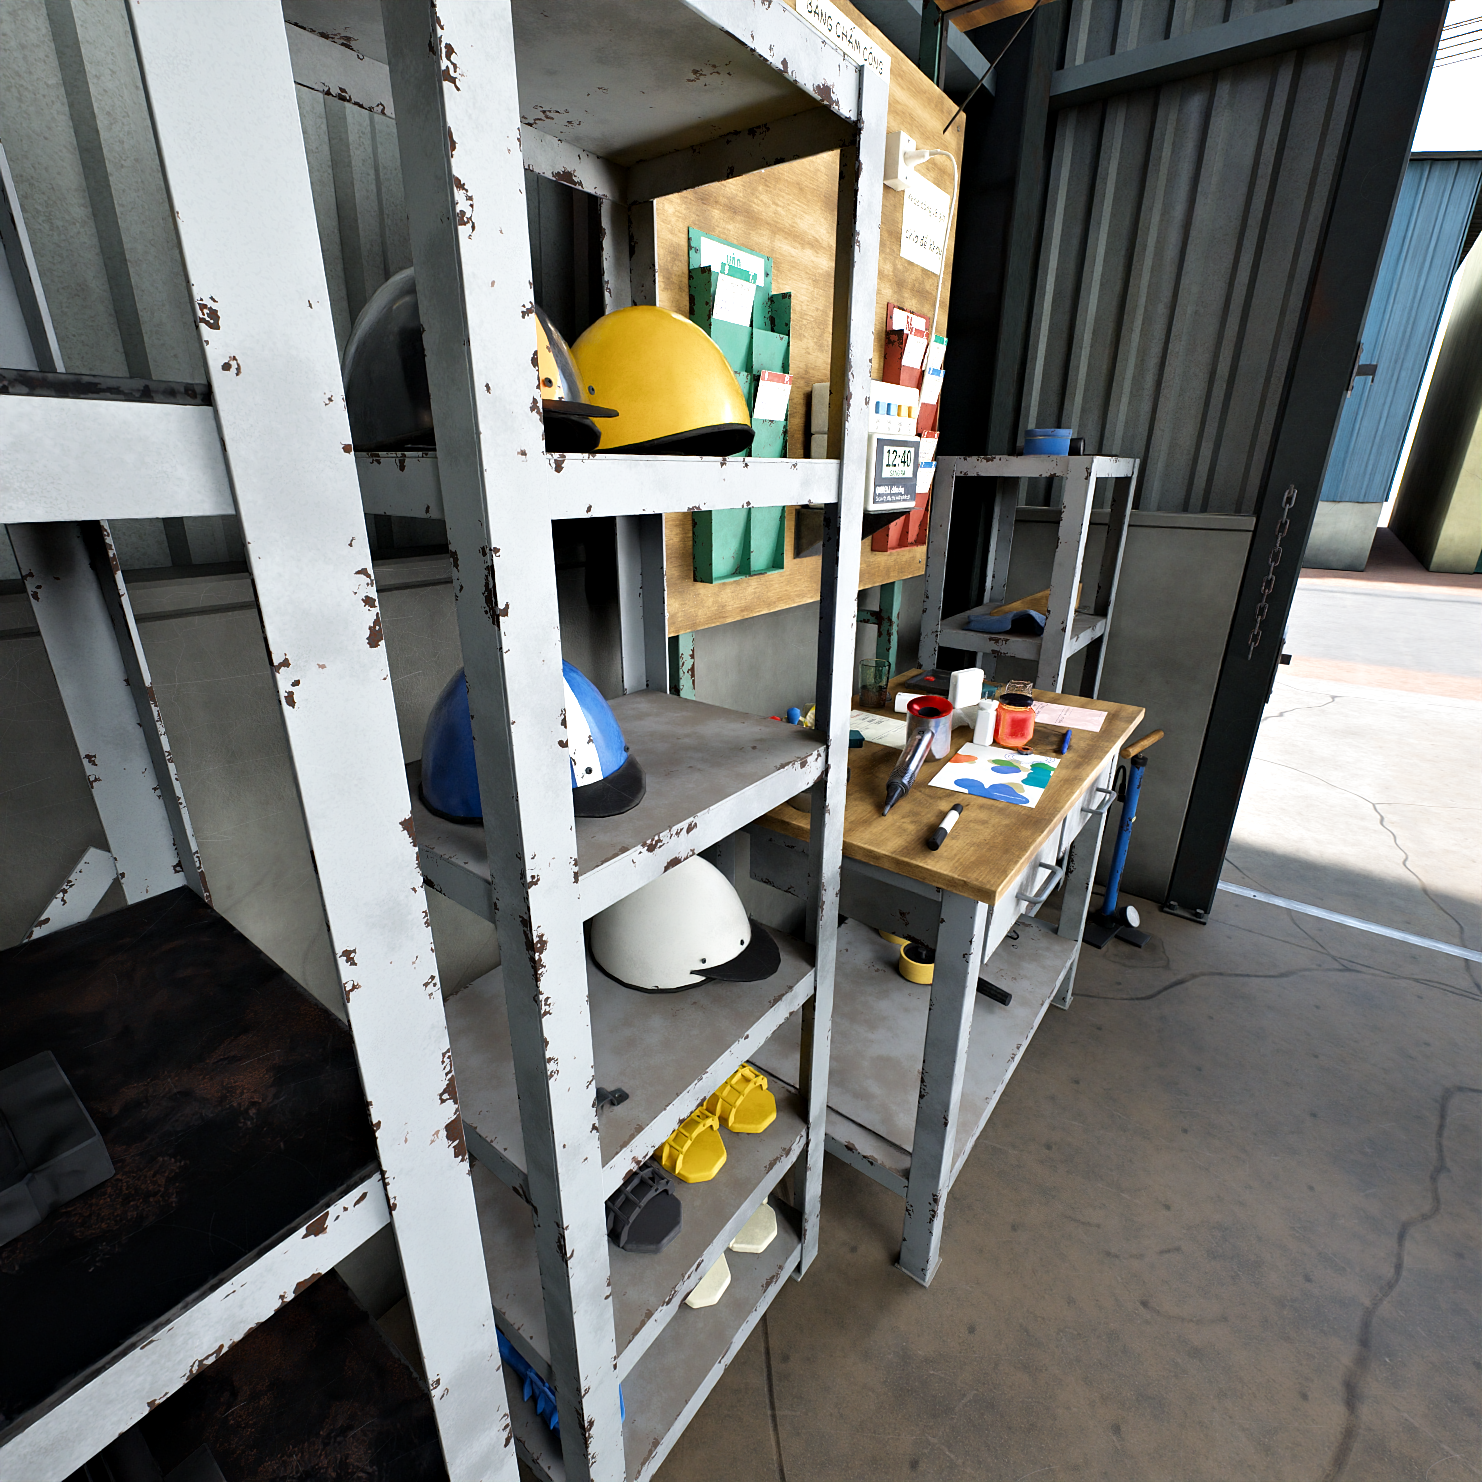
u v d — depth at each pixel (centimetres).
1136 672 217.3
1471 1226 132.8
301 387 30.2
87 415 25.7
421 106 40.9
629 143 84.0
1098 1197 137.6
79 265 74.2
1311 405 178.2
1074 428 219.3
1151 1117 154.7
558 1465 93.9
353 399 57.6
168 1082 47.2
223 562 88.7
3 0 65.7
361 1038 38.9
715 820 75.7
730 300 104.8
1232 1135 150.7
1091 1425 104.8
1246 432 195.9
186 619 76.9
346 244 91.8
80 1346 33.1
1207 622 203.1
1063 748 136.2
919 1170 116.5
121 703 62.8
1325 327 173.0
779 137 78.3
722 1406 106.6
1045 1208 135.5
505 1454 56.4
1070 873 175.2
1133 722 153.7
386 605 93.4
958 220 206.1
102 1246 37.3
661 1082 83.3
